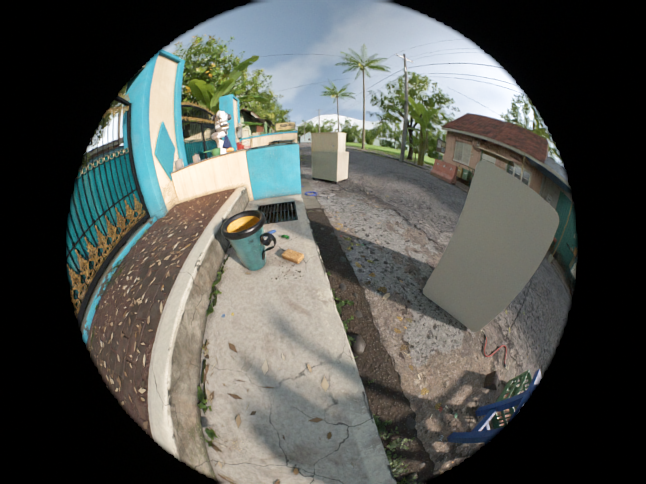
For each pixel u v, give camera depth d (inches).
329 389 14.97
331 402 13.46
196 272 21.92
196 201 50.72
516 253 12.61
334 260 45.88
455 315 27.39
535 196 6.55
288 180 63.52
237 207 48.53
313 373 16.85
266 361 17.71
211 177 53.02
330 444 8.31
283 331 21.85
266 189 63.62
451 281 26.89
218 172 52.82
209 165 49.58
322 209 73.21
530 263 9.77
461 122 160.31
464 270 23.59
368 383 20.25
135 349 7.45
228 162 51.70
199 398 10.18
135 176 25.90
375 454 6.12
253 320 22.94
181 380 9.45
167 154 38.88
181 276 19.90
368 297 35.55
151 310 13.50
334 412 12.28
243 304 25.23
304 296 27.24
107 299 9.98
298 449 7.50
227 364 16.34
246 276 30.58
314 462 5.76
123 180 20.06
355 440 8.57
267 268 32.57
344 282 39.37
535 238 8.26
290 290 28.25
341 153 97.32
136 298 14.02
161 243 27.76
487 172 13.72
